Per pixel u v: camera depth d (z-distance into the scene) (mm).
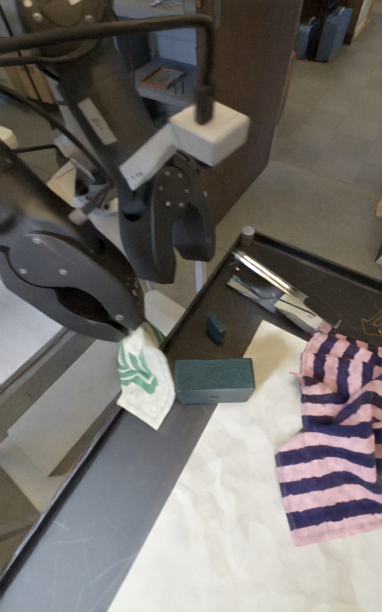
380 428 331
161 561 304
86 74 214
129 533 317
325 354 390
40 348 410
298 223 1722
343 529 313
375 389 346
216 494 334
